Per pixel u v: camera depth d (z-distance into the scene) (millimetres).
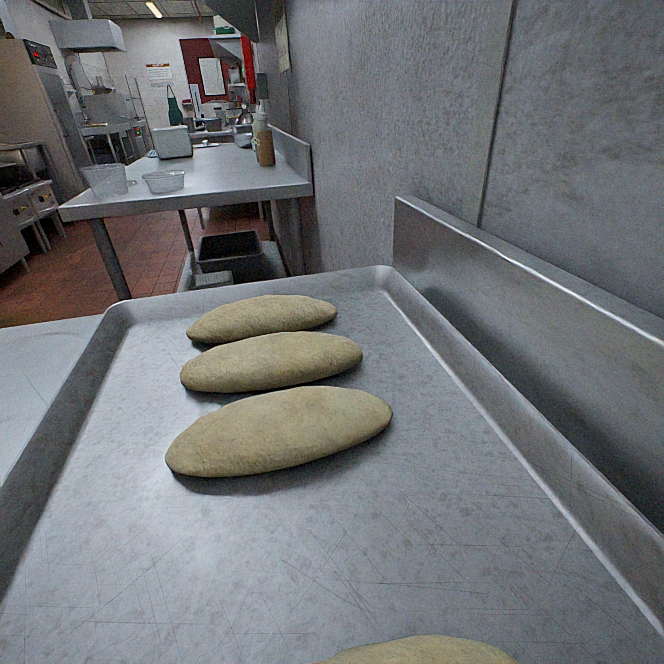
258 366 295
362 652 142
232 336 360
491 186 313
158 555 200
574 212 237
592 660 154
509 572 184
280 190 1087
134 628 172
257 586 185
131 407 302
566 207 243
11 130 3905
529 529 201
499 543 196
